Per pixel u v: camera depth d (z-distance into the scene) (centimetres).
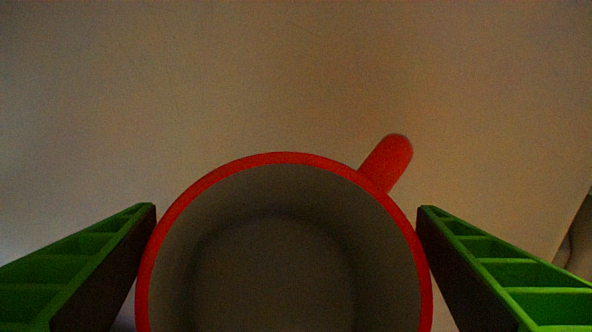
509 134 21.9
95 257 11.5
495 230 25.6
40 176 34.0
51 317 9.1
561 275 11.1
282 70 23.1
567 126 20.9
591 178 22.2
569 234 28.3
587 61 19.0
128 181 31.6
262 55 22.9
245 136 26.4
